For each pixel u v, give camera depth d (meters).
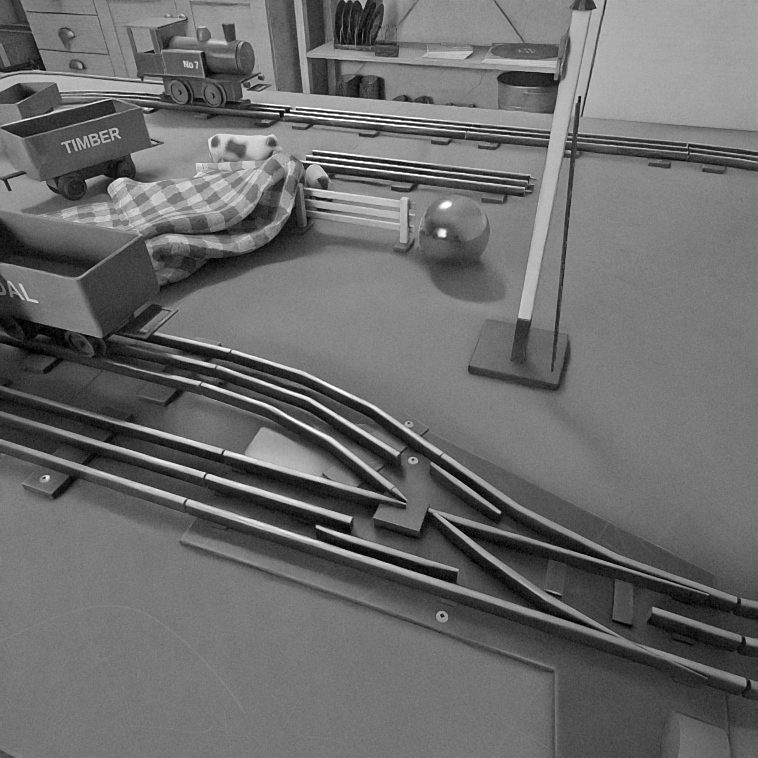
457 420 0.351
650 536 0.286
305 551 0.276
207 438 0.343
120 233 0.365
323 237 0.538
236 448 0.336
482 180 0.608
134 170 0.640
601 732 0.218
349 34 2.531
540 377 0.369
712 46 0.735
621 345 0.404
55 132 0.555
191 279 0.484
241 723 0.226
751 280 0.466
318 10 2.662
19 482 0.320
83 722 0.227
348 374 0.386
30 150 0.545
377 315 0.438
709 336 0.410
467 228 0.446
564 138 0.284
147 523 0.298
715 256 0.496
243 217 0.509
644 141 0.685
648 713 0.222
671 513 0.296
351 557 0.265
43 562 0.282
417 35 2.641
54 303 0.341
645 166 0.655
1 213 0.393
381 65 2.780
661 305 0.441
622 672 0.234
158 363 0.390
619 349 0.401
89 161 0.591
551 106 2.402
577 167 0.657
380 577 0.266
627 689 0.229
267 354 0.404
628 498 0.304
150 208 0.560
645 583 0.257
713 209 0.567
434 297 0.456
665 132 0.741
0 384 0.377
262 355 0.403
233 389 0.376
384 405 0.362
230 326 0.431
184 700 0.232
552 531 0.277
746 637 0.234
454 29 2.573
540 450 0.331
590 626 0.240
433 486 0.308
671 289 0.458
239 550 0.280
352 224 0.557
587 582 0.264
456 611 0.255
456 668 0.240
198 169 0.642
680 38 0.741
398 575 0.259
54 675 0.241
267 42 2.359
